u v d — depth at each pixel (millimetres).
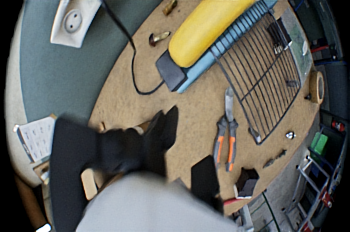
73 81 201
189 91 270
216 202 65
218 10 102
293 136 177
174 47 141
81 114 329
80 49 166
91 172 250
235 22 168
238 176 258
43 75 82
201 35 122
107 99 348
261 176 236
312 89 127
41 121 110
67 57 140
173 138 58
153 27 275
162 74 187
